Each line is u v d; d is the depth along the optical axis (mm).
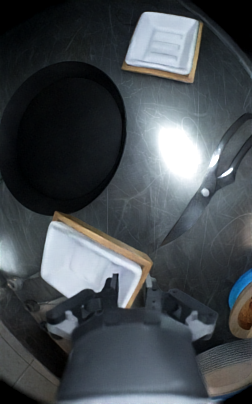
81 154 295
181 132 261
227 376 271
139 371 54
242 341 291
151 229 301
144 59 224
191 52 186
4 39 296
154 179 284
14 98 263
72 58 265
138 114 268
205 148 258
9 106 268
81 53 260
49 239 214
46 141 303
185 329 113
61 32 254
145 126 270
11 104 268
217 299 303
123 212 305
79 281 236
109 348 70
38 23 271
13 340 345
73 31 250
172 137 265
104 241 205
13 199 352
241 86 221
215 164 248
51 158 308
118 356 64
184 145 264
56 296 383
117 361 61
